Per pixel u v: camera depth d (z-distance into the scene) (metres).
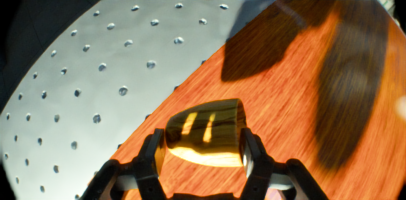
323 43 0.283
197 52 0.249
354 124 0.246
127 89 0.225
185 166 0.207
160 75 0.234
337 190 0.213
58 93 0.212
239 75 0.244
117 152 0.202
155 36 0.250
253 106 0.235
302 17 0.294
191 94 0.231
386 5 0.811
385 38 0.343
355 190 0.214
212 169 0.209
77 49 0.233
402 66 0.327
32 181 0.169
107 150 0.202
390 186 0.220
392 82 0.294
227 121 0.126
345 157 0.228
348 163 0.226
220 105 0.137
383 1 0.812
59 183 0.178
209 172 0.207
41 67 0.218
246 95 0.238
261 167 0.105
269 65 0.254
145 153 0.117
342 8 0.332
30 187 0.165
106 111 0.214
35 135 0.190
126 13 0.258
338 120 0.244
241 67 0.248
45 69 0.218
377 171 0.227
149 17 0.258
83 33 0.242
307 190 0.084
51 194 0.171
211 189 0.202
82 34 0.241
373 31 0.335
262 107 0.235
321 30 0.292
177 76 0.236
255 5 0.287
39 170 0.177
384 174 0.226
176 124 0.144
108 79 0.226
